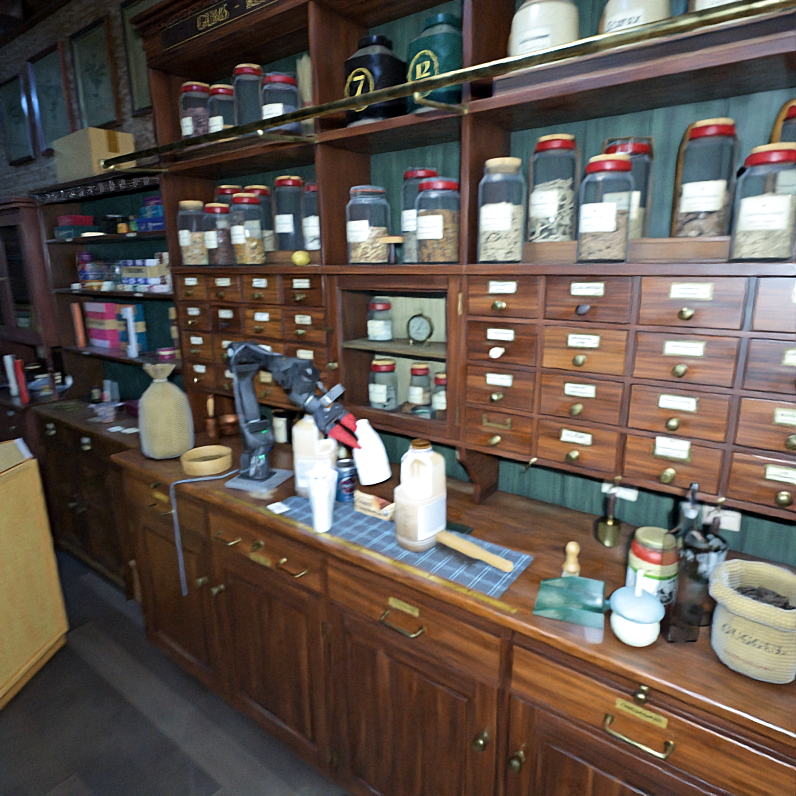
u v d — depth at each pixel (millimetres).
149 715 1908
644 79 988
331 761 1552
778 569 931
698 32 954
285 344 1751
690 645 959
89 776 1679
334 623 1411
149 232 2148
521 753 1121
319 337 1648
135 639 2300
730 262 1046
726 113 1129
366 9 1452
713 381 1032
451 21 1280
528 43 1134
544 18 1112
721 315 1002
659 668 906
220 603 1752
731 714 823
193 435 2178
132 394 2908
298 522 1435
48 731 1844
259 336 1825
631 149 1138
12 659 1905
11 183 3351
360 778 1494
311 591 1443
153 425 1865
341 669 1434
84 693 2009
